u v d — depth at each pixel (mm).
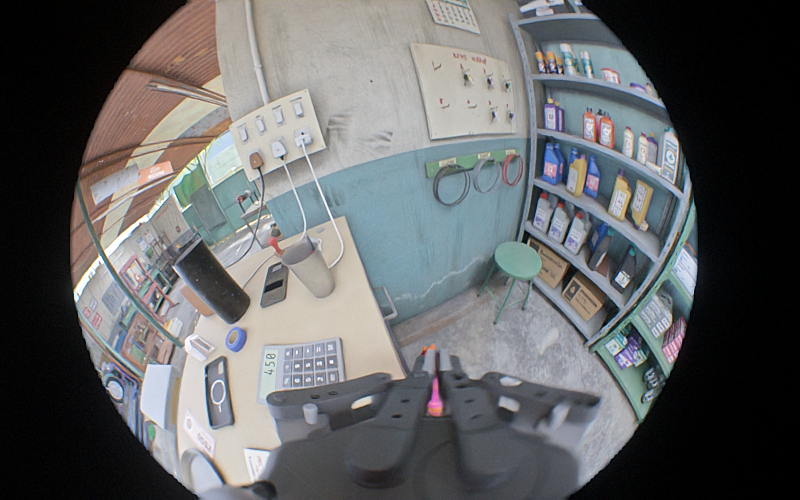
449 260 979
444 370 75
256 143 374
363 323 267
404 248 822
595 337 470
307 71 336
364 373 200
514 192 878
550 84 428
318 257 287
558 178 711
